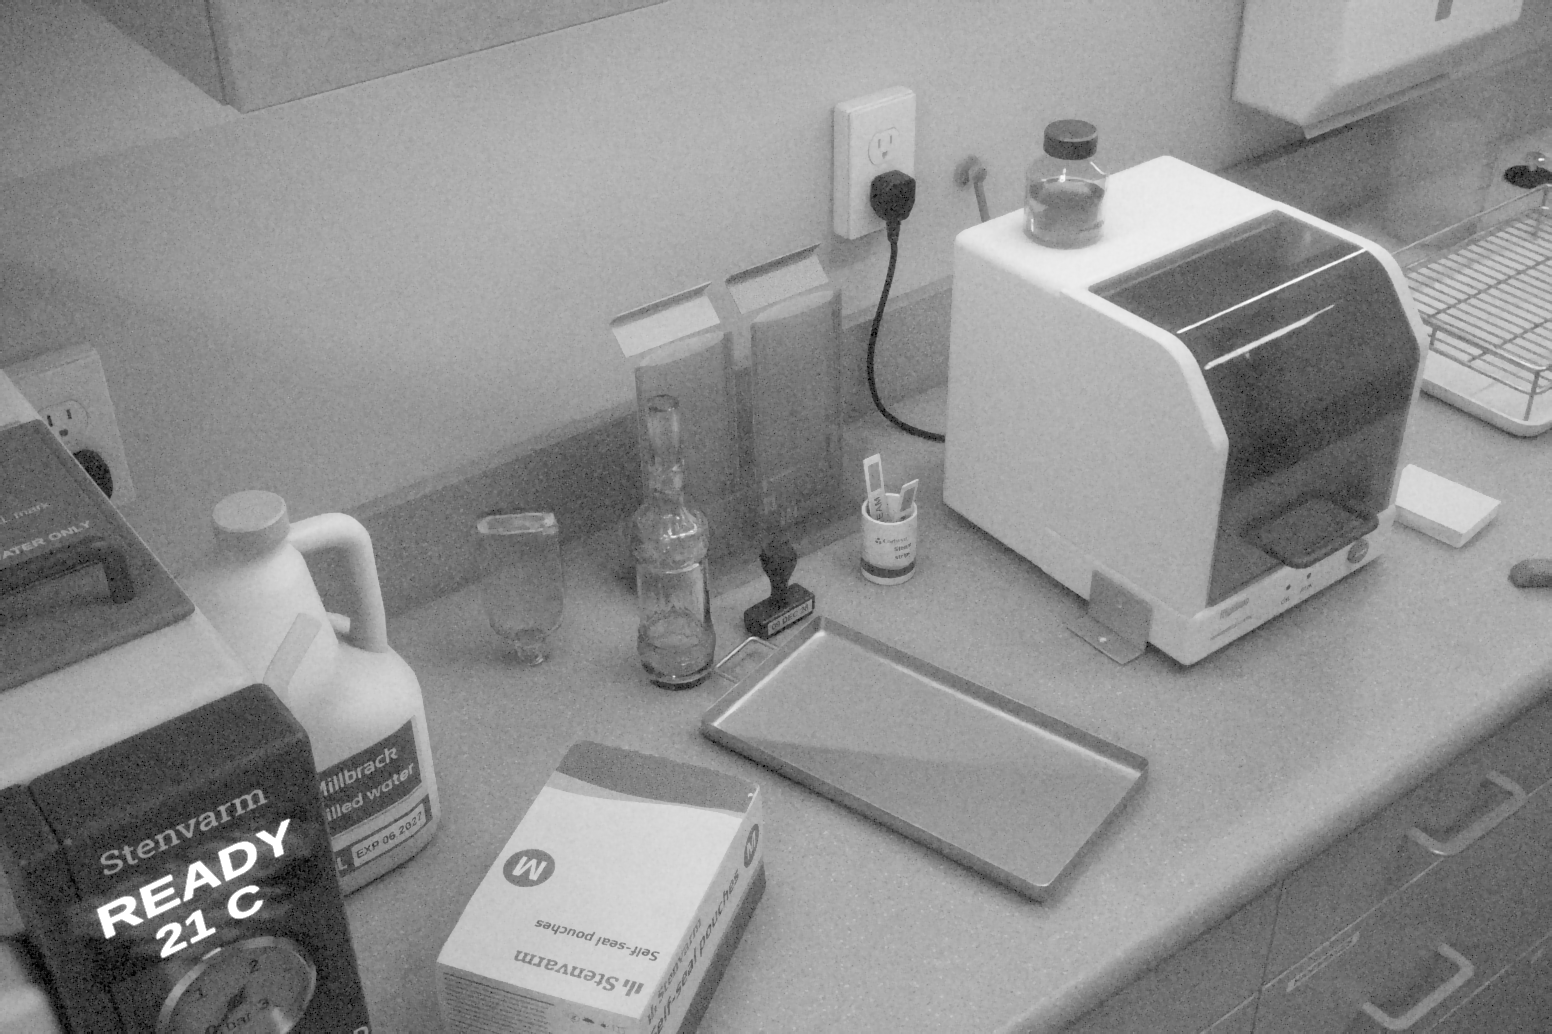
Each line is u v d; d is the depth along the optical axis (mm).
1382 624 1419
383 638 1205
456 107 1291
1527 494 1561
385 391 1364
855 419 1671
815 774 1288
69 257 1167
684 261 1486
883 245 1619
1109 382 1317
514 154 1338
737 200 1491
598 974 1022
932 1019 1111
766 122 1472
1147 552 1351
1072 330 1329
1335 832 1254
